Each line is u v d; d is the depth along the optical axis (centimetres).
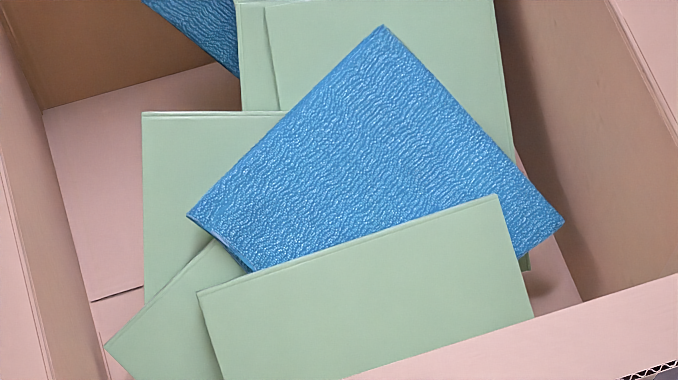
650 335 56.2
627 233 86.9
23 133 89.6
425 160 92.8
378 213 92.6
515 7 96.7
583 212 95.0
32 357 67.8
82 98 110.3
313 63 94.3
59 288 83.2
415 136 92.7
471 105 95.5
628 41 77.4
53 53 103.2
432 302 92.0
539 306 101.5
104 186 106.6
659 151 77.3
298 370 91.1
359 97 92.0
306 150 91.6
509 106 106.2
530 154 104.2
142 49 106.7
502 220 92.3
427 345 92.2
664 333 55.8
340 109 91.8
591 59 84.1
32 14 97.9
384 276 91.5
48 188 96.2
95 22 101.4
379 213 92.5
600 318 63.3
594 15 81.3
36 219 81.8
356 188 92.2
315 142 91.7
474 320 92.5
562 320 65.6
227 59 101.0
